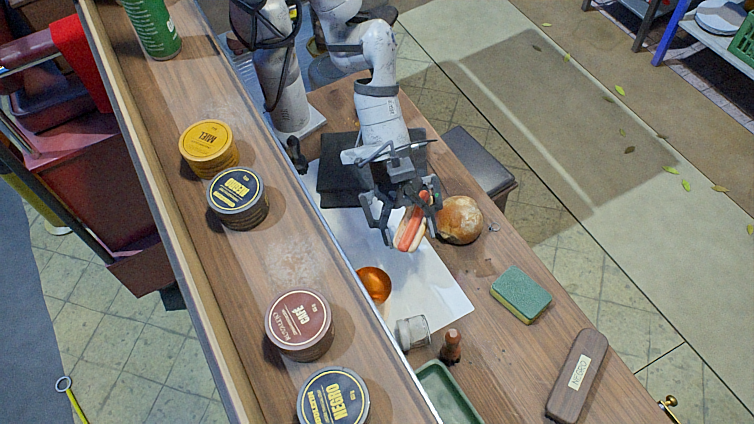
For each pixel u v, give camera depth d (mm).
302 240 633
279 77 1150
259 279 609
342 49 847
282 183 679
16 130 1243
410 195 922
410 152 905
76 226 1465
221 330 530
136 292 1792
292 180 680
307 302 543
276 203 663
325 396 493
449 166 1228
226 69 797
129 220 1596
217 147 663
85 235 1504
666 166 2099
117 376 1801
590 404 936
